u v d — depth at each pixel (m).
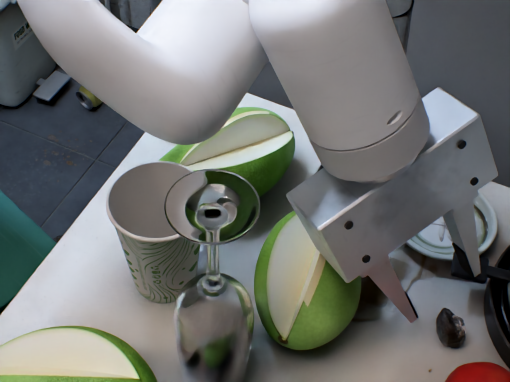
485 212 0.751
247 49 0.484
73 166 1.942
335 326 0.637
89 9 0.442
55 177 1.919
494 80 0.791
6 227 0.974
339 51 0.445
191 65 0.459
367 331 0.690
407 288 0.719
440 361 0.674
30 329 0.683
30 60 2.009
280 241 0.666
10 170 1.929
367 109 0.474
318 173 0.561
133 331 0.684
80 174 1.927
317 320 0.629
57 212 1.854
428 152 0.533
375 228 0.548
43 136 2.000
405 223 0.558
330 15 0.432
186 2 0.480
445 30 0.776
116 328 0.686
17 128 2.018
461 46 0.781
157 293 0.687
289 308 0.649
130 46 0.448
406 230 0.562
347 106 0.471
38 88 2.051
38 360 0.607
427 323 0.697
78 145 1.985
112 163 1.952
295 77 0.465
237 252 0.738
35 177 1.918
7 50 1.907
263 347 0.678
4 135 1.999
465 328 0.680
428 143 0.536
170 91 0.458
